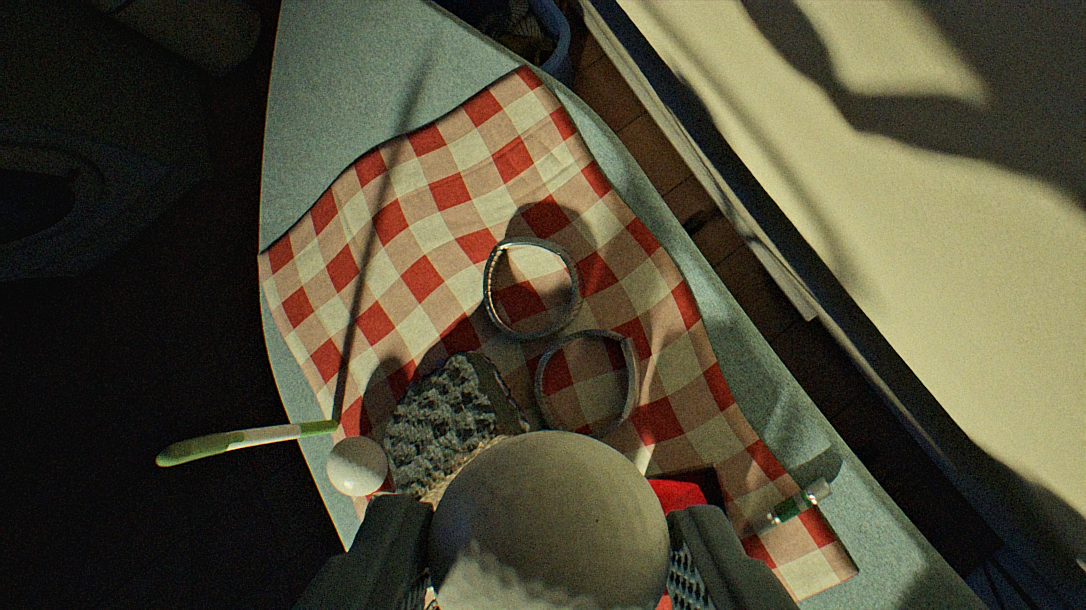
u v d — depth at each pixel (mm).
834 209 258
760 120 278
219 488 959
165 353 1098
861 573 283
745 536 298
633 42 678
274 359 350
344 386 342
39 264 1092
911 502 949
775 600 65
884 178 165
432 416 306
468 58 458
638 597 68
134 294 1168
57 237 1074
